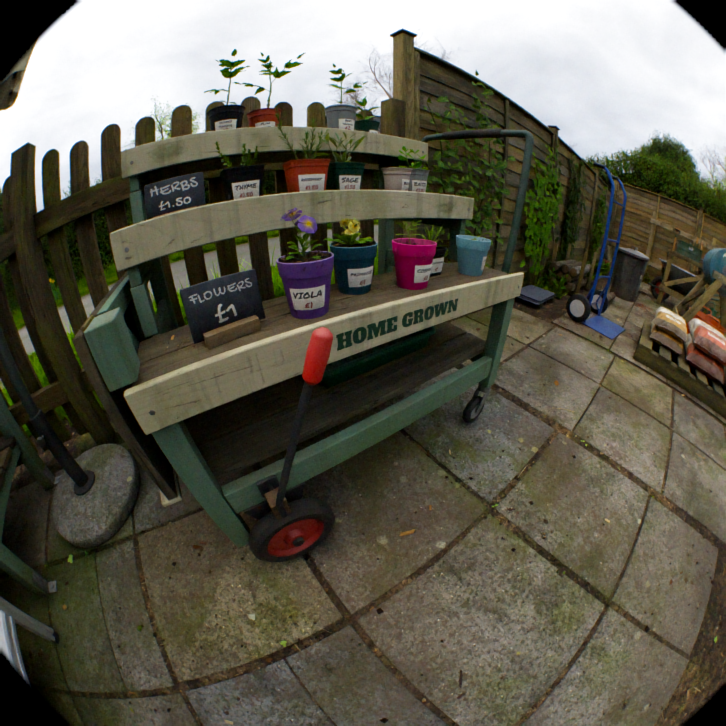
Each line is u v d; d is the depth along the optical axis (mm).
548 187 1817
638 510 565
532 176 1738
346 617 451
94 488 536
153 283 610
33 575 203
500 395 1069
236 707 228
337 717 249
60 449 450
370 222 1180
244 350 330
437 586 507
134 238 309
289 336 361
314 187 507
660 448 747
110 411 257
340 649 385
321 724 231
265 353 349
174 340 389
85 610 265
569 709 175
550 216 2115
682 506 512
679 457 683
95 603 300
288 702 266
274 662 343
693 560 340
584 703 171
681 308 1721
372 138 637
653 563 407
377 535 621
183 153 401
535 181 1668
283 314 459
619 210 3688
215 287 356
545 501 666
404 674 338
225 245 866
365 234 1195
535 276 2265
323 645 390
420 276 542
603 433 859
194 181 387
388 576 532
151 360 339
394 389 659
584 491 670
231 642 360
